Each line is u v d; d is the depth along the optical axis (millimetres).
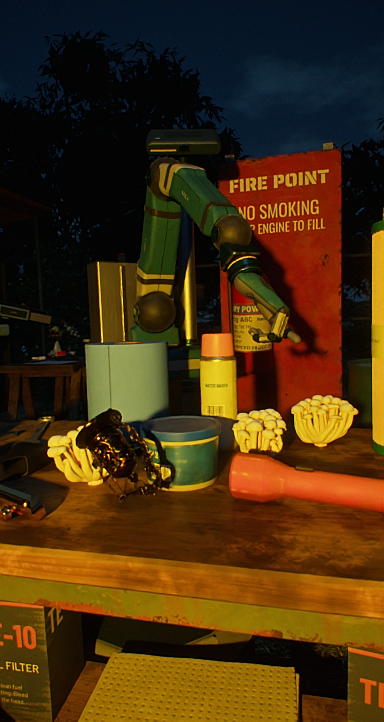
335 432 829
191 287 1467
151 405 931
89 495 643
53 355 3834
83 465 650
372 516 550
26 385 3586
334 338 1986
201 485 651
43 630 939
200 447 642
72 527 544
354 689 786
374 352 795
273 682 981
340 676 1431
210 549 481
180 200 1038
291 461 764
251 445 709
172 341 1323
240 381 2100
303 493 570
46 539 517
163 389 955
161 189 1122
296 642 1596
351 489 554
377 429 800
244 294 863
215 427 657
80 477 661
